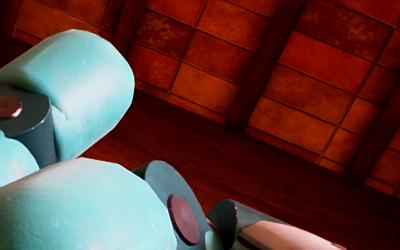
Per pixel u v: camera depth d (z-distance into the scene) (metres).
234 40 3.556
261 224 0.133
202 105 3.771
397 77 3.487
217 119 3.785
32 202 0.106
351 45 3.455
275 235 0.127
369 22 3.388
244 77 3.640
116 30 3.571
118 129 3.498
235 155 3.587
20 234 0.104
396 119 3.510
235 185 3.479
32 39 3.766
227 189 3.485
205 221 0.136
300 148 3.773
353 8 3.371
